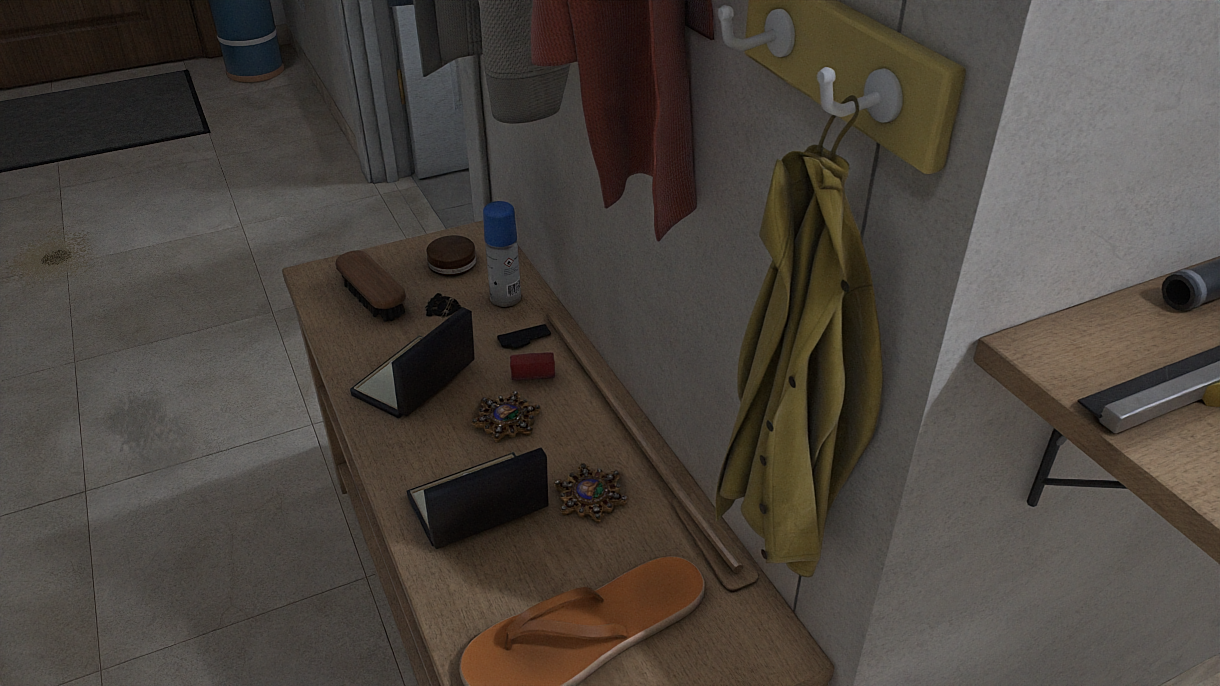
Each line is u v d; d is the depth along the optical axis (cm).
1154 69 61.4
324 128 287.9
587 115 88.8
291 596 157.6
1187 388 62.4
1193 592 120.8
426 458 117.4
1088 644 115.1
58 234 243.2
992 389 74.4
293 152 276.3
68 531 168.4
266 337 210.3
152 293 223.3
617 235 116.7
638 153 98.4
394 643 150.6
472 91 150.4
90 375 200.8
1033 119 59.2
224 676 146.3
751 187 85.8
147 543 166.3
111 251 237.0
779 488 78.2
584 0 82.4
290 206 253.1
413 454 117.9
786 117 78.0
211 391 196.7
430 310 140.1
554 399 125.5
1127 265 72.8
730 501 88.5
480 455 117.7
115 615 154.9
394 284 139.0
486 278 146.8
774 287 71.1
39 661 148.5
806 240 67.4
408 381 118.9
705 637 97.6
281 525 169.2
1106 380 65.5
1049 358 67.3
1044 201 64.2
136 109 297.0
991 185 61.0
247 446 184.4
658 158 86.6
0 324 214.5
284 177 265.1
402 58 242.1
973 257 64.3
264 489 175.8
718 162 89.9
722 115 87.0
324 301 142.4
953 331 68.0
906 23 62.9
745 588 102.3
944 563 87.3
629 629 96.8
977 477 81.1
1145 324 70.2
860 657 90.7
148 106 298.6
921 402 72.1
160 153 276.3
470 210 251.0
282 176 265.5
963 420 75.1
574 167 123.6
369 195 257.3
